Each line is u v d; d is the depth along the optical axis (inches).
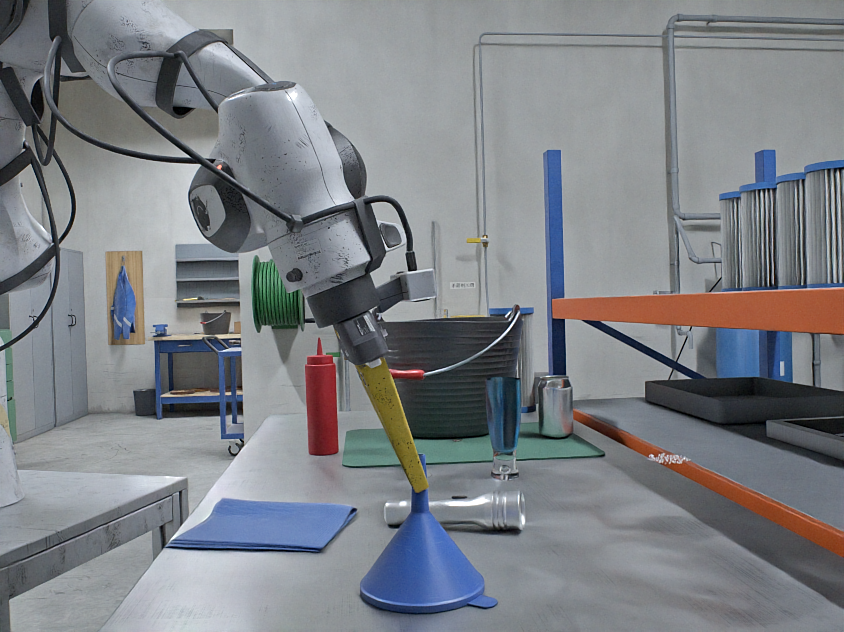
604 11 141.00
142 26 29.33
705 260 132.69
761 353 78.92
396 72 137.53
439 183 138.53
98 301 326.92
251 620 24.81
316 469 48.08
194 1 134.00
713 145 143.32
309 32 135.98
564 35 137.50
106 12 29.24
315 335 136.80
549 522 35.14
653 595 26.00
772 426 51.91
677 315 46.09
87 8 29.47
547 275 76.64
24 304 264.02
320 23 136.14
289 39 135.66
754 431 54.94
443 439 56.83
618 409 68.18
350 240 24.99
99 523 36.25
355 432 61.03
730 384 74.16
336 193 25.14
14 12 30.60
